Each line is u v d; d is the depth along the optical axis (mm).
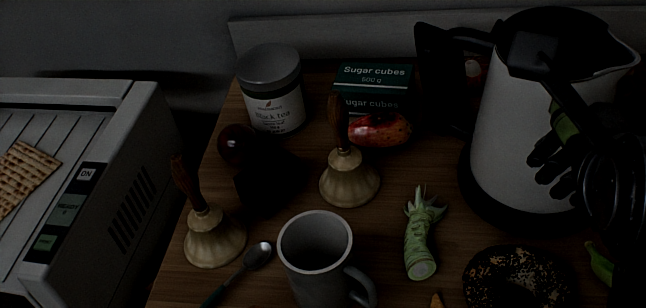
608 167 296
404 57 946
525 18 607
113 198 805
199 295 691
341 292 620
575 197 483
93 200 761
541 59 319
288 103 814
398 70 847
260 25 943
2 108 974
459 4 879
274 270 700
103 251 788
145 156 880
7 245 769
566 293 589
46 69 1119
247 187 731
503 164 644
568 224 659
